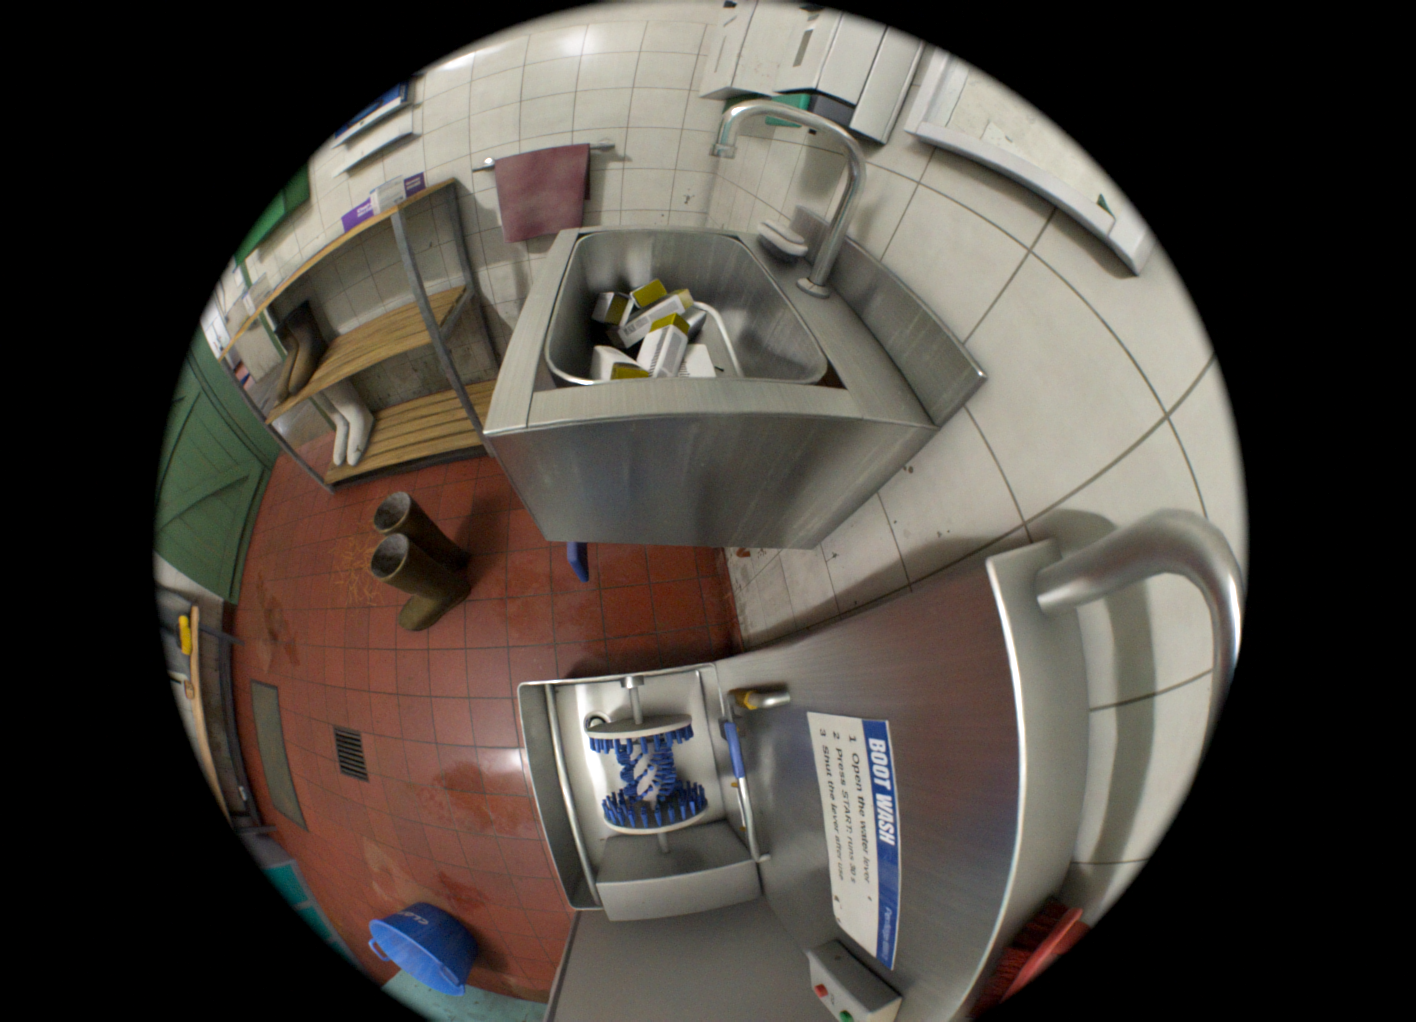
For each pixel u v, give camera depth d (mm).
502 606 945
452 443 1024
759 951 320
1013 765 88
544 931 504
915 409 245
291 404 467
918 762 155
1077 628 116
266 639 584
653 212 709
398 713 728
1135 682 66
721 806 763
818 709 289
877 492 354
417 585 667
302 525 845
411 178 234
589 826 686
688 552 1111
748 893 466
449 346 945
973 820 100
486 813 676
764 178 392
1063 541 142
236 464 492
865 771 207
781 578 644
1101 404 91
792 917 316
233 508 507
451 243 577
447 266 647
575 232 317
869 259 250
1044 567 126
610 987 206
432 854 540
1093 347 81
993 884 63
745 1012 138
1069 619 117
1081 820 64
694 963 300
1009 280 125
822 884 248
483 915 472
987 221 110
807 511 372
